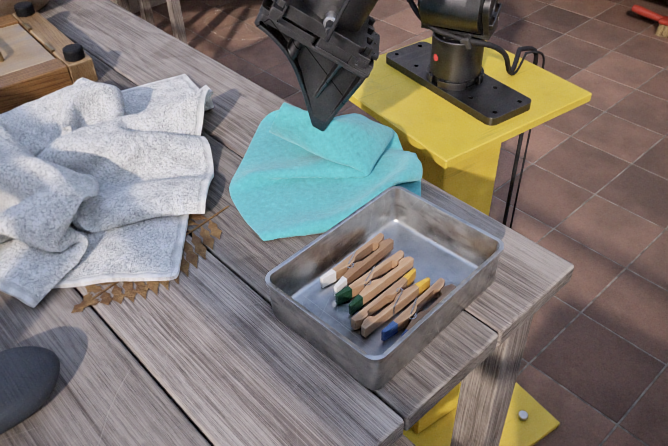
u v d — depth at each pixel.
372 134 0.628
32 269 0.518
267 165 0.639
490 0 0.696
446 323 0.482
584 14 2.639
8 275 0.513
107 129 0.631
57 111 0.676
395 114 0.763
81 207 0.579
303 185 0.622
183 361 0.471
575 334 1.412
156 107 0.662
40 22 0.848
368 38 0.533
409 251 0.549
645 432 1.233
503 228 0.571
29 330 0.496
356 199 0.592
